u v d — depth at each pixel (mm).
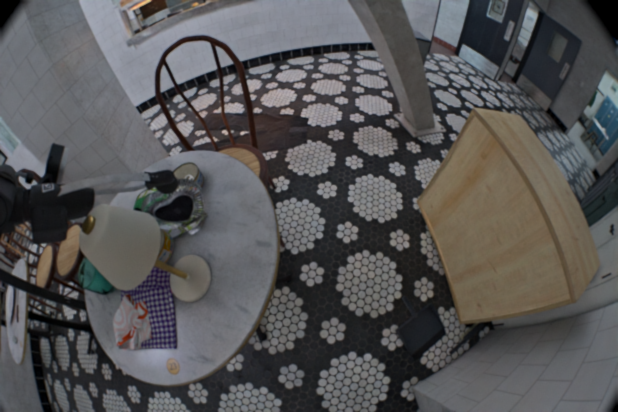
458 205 858
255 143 916
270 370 893
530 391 241
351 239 1182
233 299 349
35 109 308
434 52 2697
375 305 1009
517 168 468
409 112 1408
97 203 948
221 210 434
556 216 362
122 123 846
